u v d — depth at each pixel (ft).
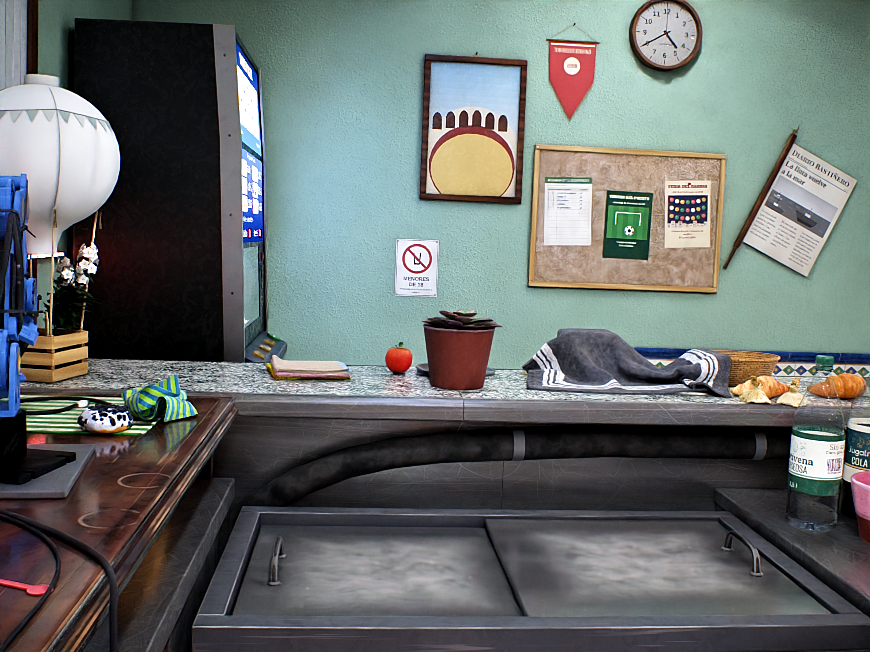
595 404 5.775
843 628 4.152
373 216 10.396
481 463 6.077
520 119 10.374
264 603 4.347
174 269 7.955
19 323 3.681
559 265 10.604
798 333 10.977
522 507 6.133
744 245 10.804
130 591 3.784
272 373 6.254
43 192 5.408
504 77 10.339
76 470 3.634
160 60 7.760
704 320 10.858
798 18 10.573
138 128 7.804
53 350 5.675
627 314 10.769
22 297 3.658
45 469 3.560
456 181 10.418
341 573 4.778
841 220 10.875
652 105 10.535
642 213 10.620
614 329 10.775
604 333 6.663
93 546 2.874
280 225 10.317
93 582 2.594
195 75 7.798
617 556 5.036
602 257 10.636
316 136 10.248
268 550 5.076
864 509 5.089
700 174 10.634
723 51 10.539
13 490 3.322
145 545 3.131
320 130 10.245
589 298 10.710
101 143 5.596
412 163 10.371
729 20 10.507
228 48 7.796
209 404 5.287
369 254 10.437
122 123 7.788
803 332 10.981
